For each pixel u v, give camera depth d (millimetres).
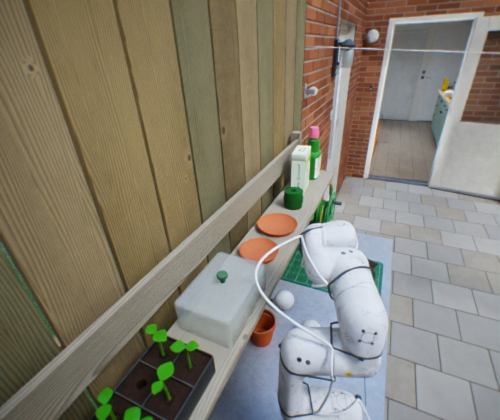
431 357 1894
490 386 1722
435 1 3198
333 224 650
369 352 455
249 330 680
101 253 553
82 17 444
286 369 503
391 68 7228
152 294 617
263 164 1245
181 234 782
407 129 6856
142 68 565
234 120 941
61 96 438
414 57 6936
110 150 531
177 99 673
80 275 520
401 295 2371
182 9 636
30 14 389
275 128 1303
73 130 463
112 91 513
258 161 1188
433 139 6082
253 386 917
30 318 452
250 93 1012
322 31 1753
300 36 1395
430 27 6563
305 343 495
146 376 548
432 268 2634
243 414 848
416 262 2714
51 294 476
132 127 568
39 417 427
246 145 1057
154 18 570
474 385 1731
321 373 491
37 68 400
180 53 655
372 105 3936
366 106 3976
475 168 3665
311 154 1373
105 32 482
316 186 1364
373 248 1512
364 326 440
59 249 475
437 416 1596
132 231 616
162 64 611
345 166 4324
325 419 580
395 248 2912
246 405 869
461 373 1796
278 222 1084
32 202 425
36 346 468
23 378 458
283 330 1095
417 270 2619
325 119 2312
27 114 399
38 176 426
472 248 2865
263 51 1049
